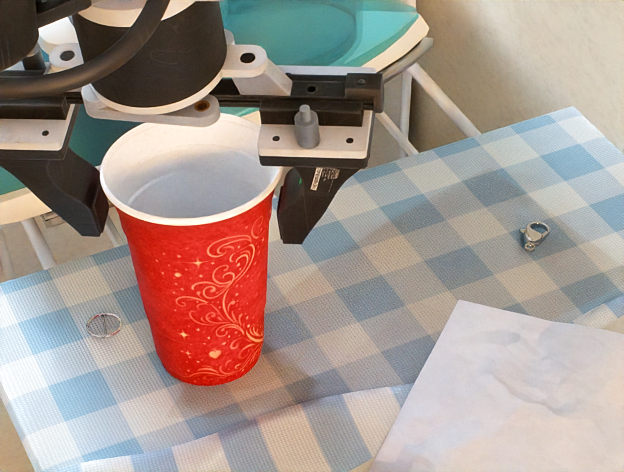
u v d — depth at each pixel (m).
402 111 1.136
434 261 0.786
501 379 0.713
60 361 0.736
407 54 0.941
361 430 0.692
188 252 0.656
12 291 0.778
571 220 0.809
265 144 0.605
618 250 0.788
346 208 0.823
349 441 0.687
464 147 0.863
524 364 0.721
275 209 0.824
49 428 0.701
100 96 0.594
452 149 0.862
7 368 0.734
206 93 0.593
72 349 0.742
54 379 0.726
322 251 0.795
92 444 0.692
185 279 0.669
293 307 0.762
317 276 0.780
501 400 0.702
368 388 0.716
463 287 0.769
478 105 1.122
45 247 0.833
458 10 1.106
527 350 0.728
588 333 0.735
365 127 0.606
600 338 0.731
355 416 0.700
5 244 1.006
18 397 0.719
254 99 0.610
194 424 0.701
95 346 0.744
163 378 0.725
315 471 0.674
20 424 0.708
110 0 0.552
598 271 0.776
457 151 0.860
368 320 0.753
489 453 0.677
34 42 0.498
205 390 0.718
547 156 0.854
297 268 0.785
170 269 0.667
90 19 0.557
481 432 0.687
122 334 0.750
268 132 0.609
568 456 0.672
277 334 0.747
